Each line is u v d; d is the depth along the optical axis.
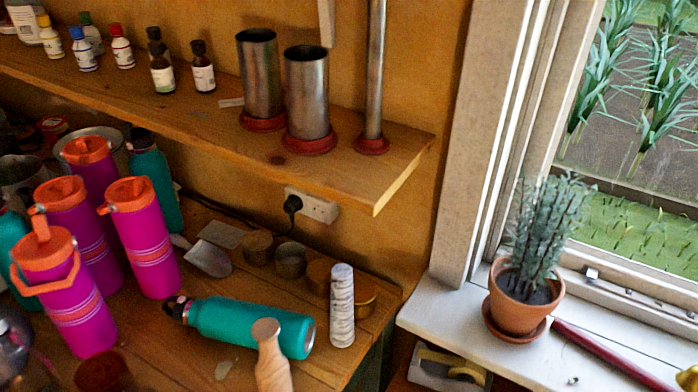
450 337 0.775
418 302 0.829
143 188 0.806
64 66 0.917
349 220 0.948
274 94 0.715
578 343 0.755
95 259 0.868
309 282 0.919
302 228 1.043
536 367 0.734
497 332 0.756
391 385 0.896
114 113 0.803
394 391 0.887
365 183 0.636
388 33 0.683
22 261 0.674
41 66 0.916
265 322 0.635
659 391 0.689
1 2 1.183
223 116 0.772
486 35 0.581
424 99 0.711
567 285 0.837
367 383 1.093
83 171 0.895
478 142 0.667
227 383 0.791
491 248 0.880
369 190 0.624
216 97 0.822
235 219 1.104
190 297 0.862
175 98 0.818
